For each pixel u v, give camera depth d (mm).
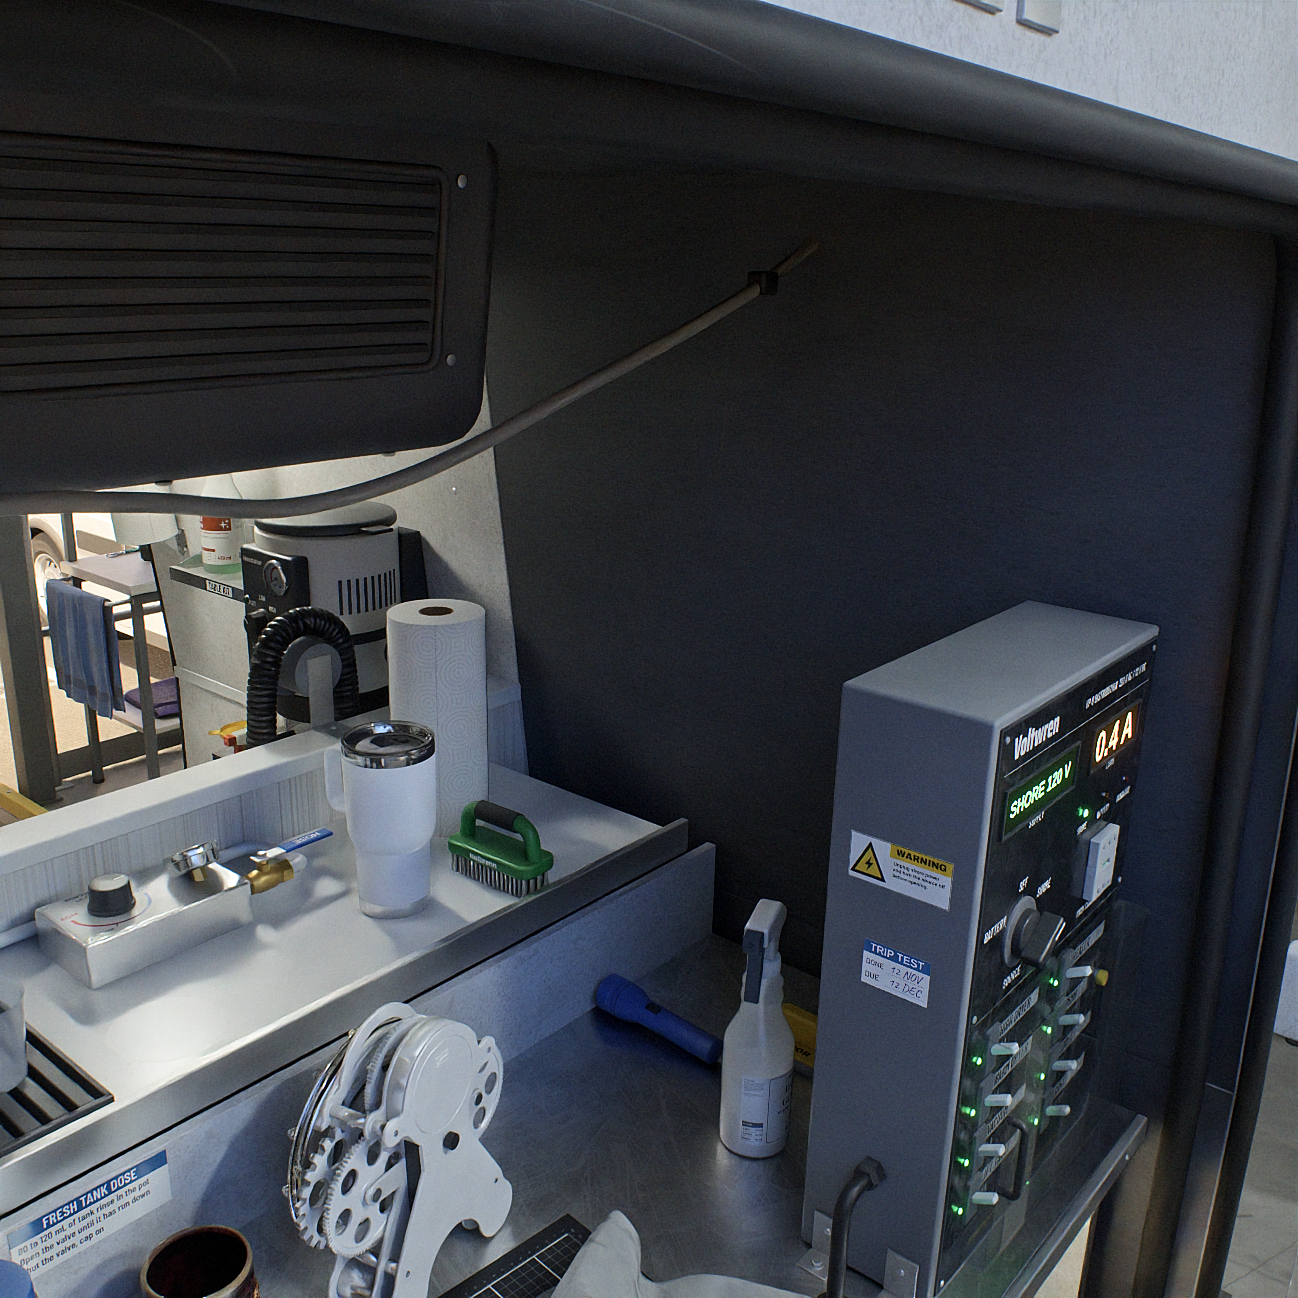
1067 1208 1193
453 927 1376
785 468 1401
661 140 376
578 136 354
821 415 1348
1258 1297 2313
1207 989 1253
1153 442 1131
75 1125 1014
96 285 731
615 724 1726
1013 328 1179
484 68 312
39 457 744
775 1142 1248
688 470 1492
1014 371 1193
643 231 1417
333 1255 1115
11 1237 964
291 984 1260
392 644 1533
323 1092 1019
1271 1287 2337
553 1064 1391
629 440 1536
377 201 866
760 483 1431
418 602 1595
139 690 4065
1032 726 956
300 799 1576
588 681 1732
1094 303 1123
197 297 787
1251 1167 2656
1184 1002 1276
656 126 369
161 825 1429
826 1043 1075
